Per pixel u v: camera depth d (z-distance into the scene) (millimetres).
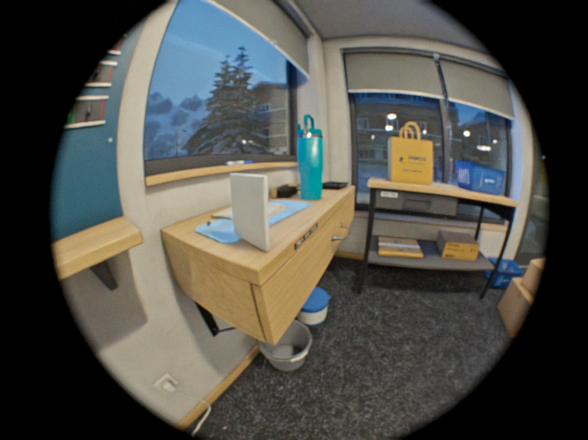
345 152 1550
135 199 275
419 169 953
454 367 382
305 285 372
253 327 262
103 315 155
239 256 240
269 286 235
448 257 988
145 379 183
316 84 1235
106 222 197
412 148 935
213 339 491
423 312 893
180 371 313
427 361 512
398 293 1160
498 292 699
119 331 181
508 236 578
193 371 363
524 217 718
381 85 1253
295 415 370
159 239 343
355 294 1229
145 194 300
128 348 185
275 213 433
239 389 488
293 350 773
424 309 918
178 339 352
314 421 334
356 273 1513
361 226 1668
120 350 160
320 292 1043
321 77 1289
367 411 345
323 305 924
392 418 266
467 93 835
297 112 1373
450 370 380
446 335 624
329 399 451
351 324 945
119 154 216
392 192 959
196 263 281
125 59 126
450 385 294
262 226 243
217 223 373
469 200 1059
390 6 515
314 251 403
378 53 1126
